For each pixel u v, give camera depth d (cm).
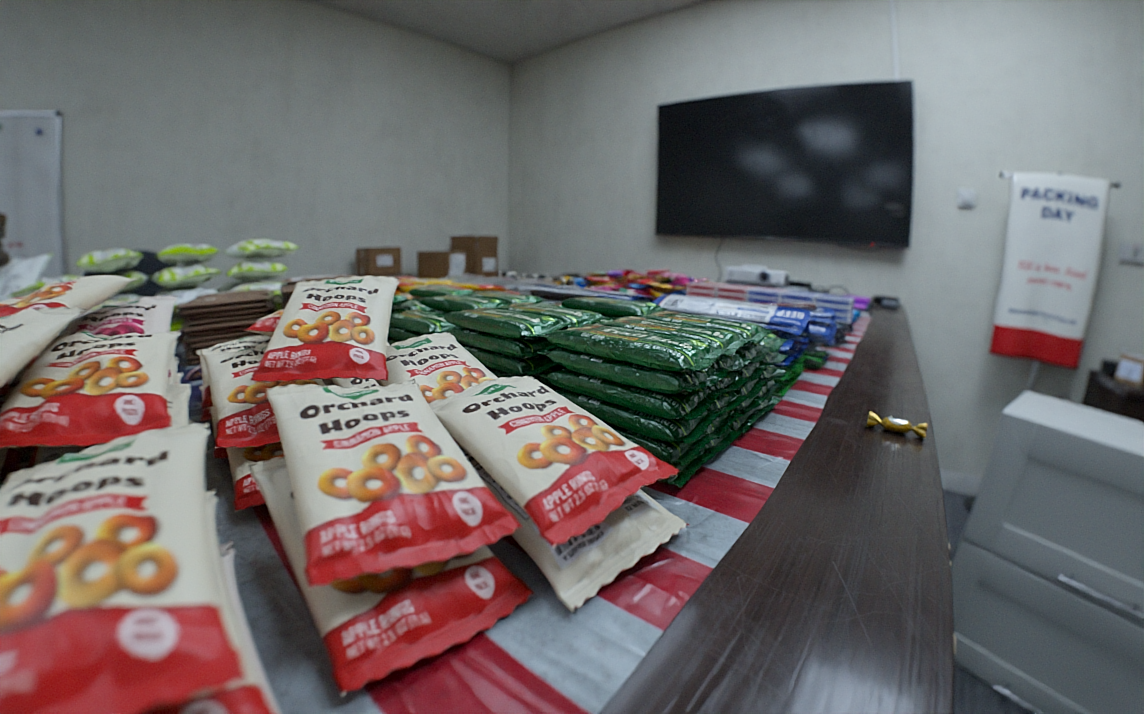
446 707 13.2
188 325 57.9
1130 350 114.1
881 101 167.5
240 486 23.7
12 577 6.5
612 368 31.2
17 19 99.2
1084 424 69.1
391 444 20.2
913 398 47.6
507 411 25.3
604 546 21.1
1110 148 107.3
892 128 167.3
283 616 16.4
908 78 161.3
